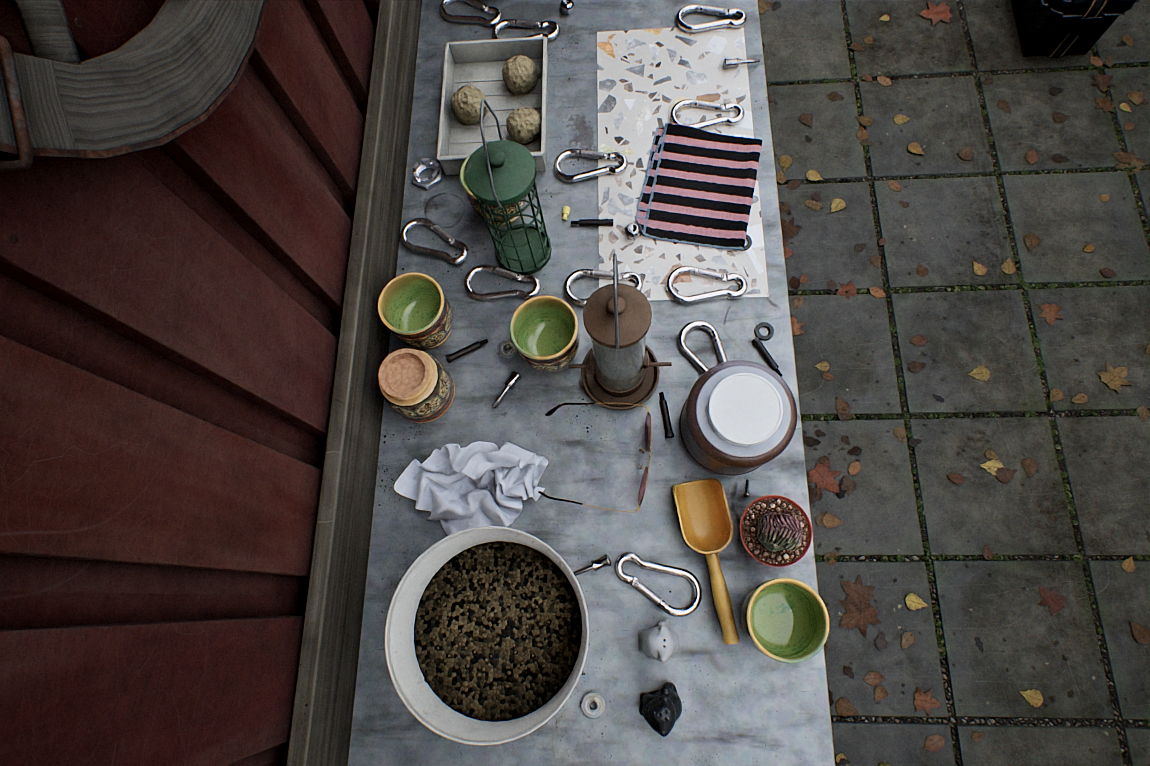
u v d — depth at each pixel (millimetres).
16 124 337
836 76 2063
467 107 1041
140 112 430
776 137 2014
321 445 858
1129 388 1697
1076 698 1495
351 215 967
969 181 1914
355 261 891
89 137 388
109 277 487
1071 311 1772
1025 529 1614
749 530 802
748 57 1088
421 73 1133
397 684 684
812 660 805
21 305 438
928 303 1813
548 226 1021
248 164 672
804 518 801
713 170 1020
